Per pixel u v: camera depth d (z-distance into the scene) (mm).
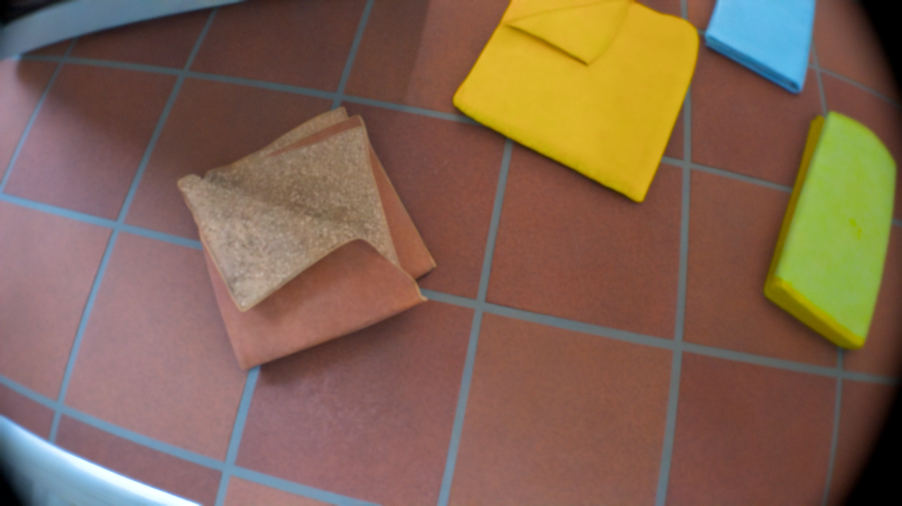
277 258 289
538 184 349
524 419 299
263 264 288
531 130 349
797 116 369
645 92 358
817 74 386
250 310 293
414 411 301
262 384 306
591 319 319
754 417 297
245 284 282
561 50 372
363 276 305
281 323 292
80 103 373
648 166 342
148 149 360
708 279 327
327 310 296
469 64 381
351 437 296
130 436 295
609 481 287
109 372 306
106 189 348
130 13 369
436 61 382
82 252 333
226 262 291
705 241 335
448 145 358
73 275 327
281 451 293
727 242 335
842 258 306
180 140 361
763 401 300
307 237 288
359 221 325
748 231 338
